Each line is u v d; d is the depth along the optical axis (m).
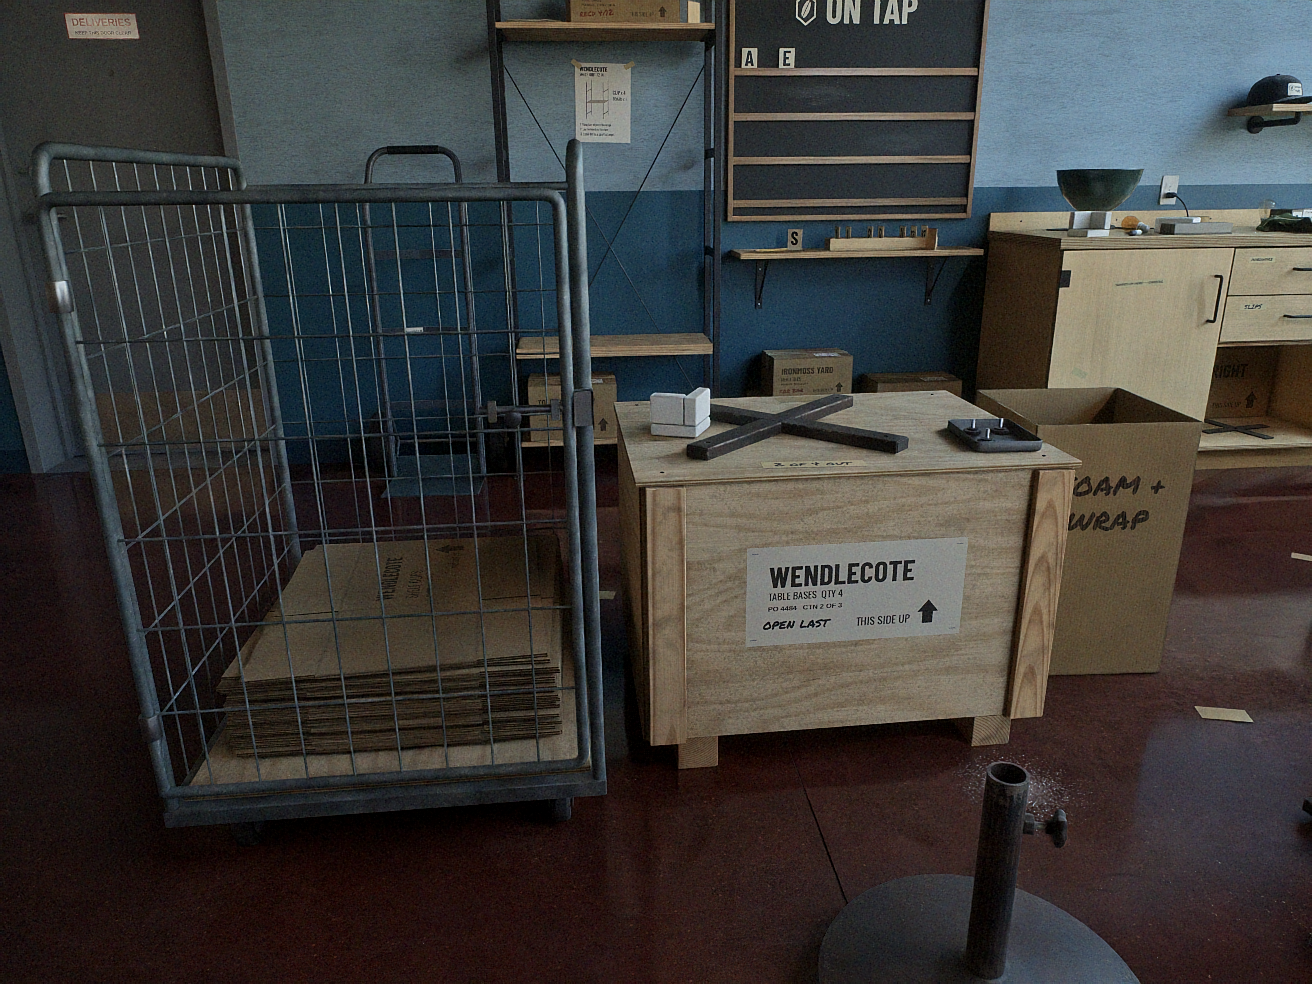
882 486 1.666
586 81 3.487
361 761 1.550
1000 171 3.730
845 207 3.706
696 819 1.662
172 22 3.481
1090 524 2.015
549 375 3.695
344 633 1.654
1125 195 3.361
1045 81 3.637
